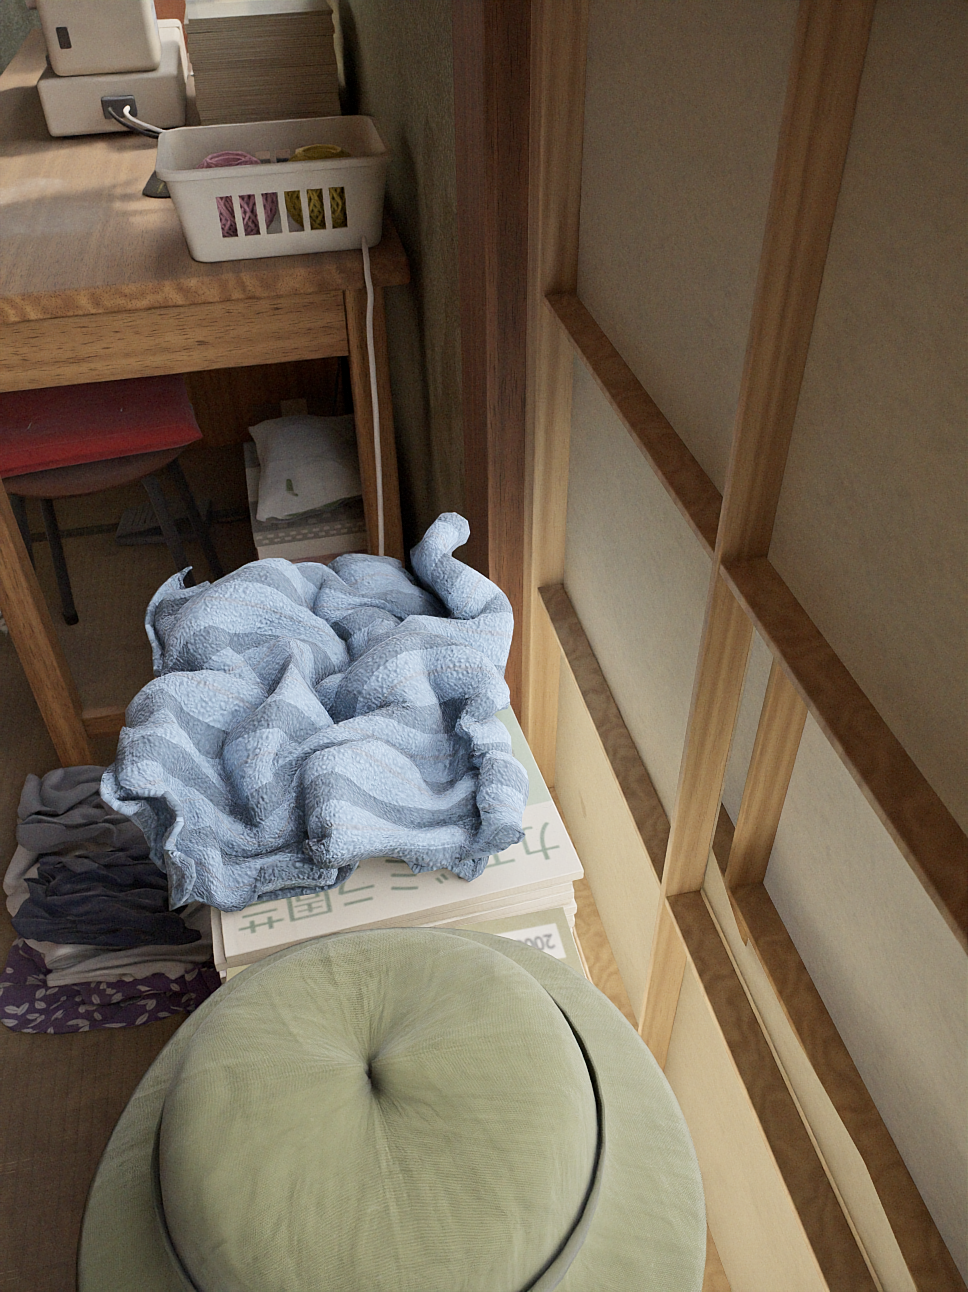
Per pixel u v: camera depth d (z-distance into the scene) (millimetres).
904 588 349
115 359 1048
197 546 1902
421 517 1388
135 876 1144
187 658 675
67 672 1299
